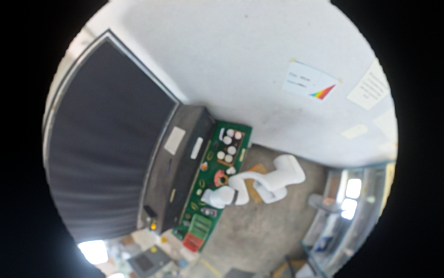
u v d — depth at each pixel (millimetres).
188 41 278
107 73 206
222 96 660
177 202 707
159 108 647
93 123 224
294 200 1060
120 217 365
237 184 376
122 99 361
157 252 584
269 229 1013
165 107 698
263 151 1493
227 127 985
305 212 902
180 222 786
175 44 296
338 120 293
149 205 610
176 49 328
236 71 402
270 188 330
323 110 328
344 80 122
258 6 84
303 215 896
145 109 541
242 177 401
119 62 237
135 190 549
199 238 630
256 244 957
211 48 304
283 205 1099
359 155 299
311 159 1078
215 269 846
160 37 245
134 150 529
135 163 545
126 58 261
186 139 687
